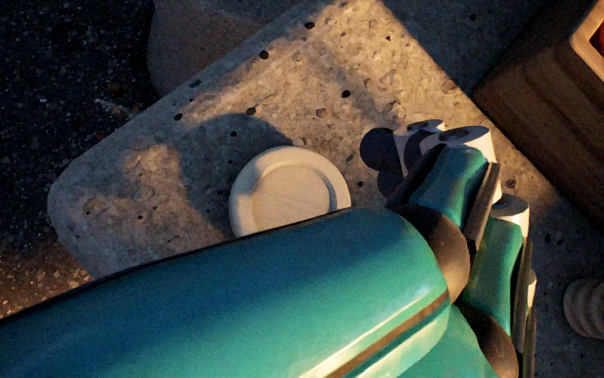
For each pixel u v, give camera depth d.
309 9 0.157
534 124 0.154
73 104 0.826
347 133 0.149
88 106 0.833
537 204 0.166
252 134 0.139
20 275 0.749
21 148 0.786
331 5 0.159
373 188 0.148
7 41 0.814
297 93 0.147
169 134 0.133
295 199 0.129
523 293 0.054
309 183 0.131
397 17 0.164
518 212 0.065
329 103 0.149
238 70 0.144
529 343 0.065
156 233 0.126
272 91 0.144
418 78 0.162
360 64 0.156
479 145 0.055
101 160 0.128
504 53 0.169
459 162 0.052
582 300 0.153
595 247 0.170
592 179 0.154
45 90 0.816
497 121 0.165
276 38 0.151
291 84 0.147
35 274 0.755
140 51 0.881
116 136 0.133
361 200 0.146
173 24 0.581
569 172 0.159
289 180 0.130
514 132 0.163
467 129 0.060
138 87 0.866
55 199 0.125
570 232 0.168
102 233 0.123
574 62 0.128
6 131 0.785
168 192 0.129
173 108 0.136
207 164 0.133
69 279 0.769
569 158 0.155
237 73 0.144
